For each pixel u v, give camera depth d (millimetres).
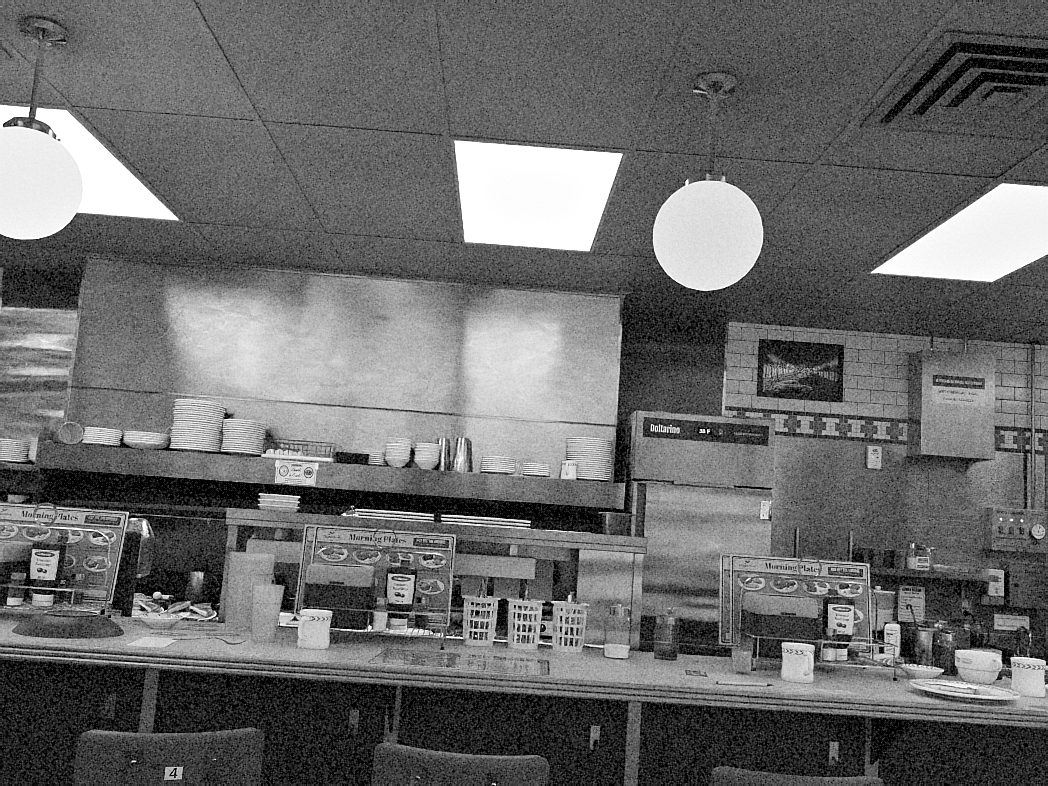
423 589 2896
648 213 3972
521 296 5314
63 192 2646
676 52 2646
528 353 5275
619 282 5081
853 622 2762
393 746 1844
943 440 5536
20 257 5443
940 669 2767
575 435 5227
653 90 2869
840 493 5672
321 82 2981
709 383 5732
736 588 2933
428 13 2525
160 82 3061
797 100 2879
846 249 4260
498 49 2698
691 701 2293
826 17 2420
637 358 5739
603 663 2614
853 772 2540
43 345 5646
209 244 4884
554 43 2643
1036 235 3913
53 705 2503
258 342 5242
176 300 5254
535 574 3314
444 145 3397
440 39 2665
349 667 2280
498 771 1794
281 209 4254
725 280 2672
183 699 2514
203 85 3061
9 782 2476
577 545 3015
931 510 5675
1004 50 2507
